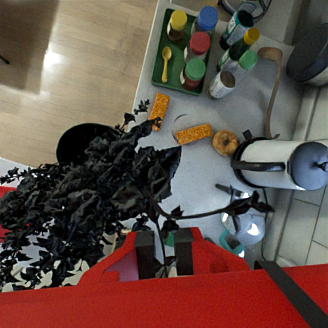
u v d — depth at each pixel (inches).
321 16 25.74
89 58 52.86
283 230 23.55
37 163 52.50
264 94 24.48
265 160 18.96
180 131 22.81
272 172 18.16
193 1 24.23
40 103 51.85
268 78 24.44
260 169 16.59
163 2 22.33
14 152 51.63
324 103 22.06
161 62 22.55
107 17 52.92
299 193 22.52
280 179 17.60
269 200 25.30
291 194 23.48
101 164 5.30
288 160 16.29
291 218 22.80
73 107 52.96
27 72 51.07
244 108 24.23
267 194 25.22
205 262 3.03
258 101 24.42
